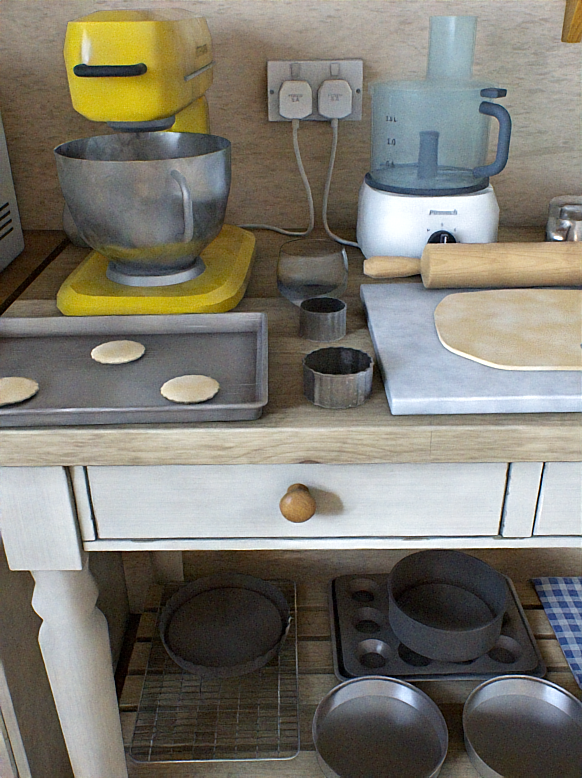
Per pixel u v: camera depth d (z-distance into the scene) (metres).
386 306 0.904
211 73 1.019
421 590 1.425
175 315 0.876
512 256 0.924
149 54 0.767
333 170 1.253
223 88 1.195
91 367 0.799
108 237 0.873
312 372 0.709
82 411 0.676
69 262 1.129
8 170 1.095
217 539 0.799
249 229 1.281
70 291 0.914
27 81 1.190
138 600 1.687
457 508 0.778
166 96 0.795
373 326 0.850
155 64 0.775
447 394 0.702
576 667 1.291
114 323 0.877
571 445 0.692
